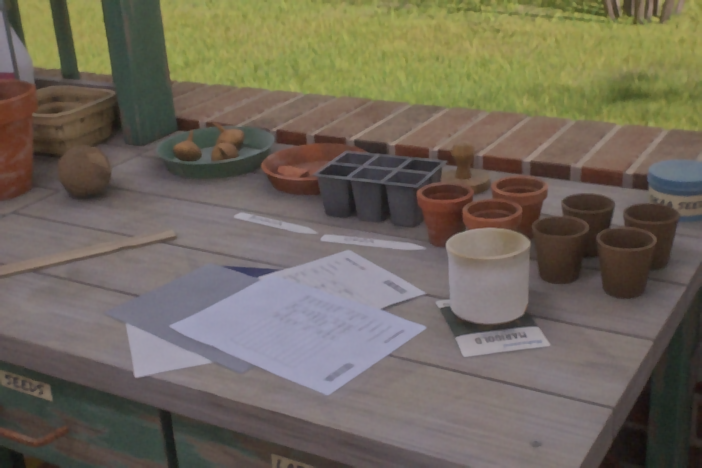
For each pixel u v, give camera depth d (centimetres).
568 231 106.7
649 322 96.1
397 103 165.7
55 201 136.9
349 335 96.9
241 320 100.5
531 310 99.8
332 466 86.3
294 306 102.6
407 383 88.6
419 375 89.7
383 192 121.5
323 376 90.4
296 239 119.8
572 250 102.6
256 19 801.5
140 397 94.4
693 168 119.4
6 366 105.6
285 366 92.4
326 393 87.8
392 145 146.8
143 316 103.2
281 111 165.7
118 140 161.4
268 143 149.7
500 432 80.9
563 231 107.0
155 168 147.4
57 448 106.4
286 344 95.8
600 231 108.7
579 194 112.4
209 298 105.8
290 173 136.6
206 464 94.8
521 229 114.8
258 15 827.0
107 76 195.9
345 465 85.4
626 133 144.4
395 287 106.1
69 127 153.2
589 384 86.7
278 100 172.0
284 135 155.7
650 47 646.5
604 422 81.4
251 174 142.4
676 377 125.2
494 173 136.8
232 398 88.1
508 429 81.2
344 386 88.8
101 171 134.9
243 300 104.9
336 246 117.2
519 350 92.7
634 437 143.7
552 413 83.0
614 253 98.7
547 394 85.6
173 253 118.2
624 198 125.7
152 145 157.9
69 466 106.5
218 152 143.3
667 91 544.0
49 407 104.4
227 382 90.6
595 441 79.4
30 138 139.4
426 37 697.4
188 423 93.9
